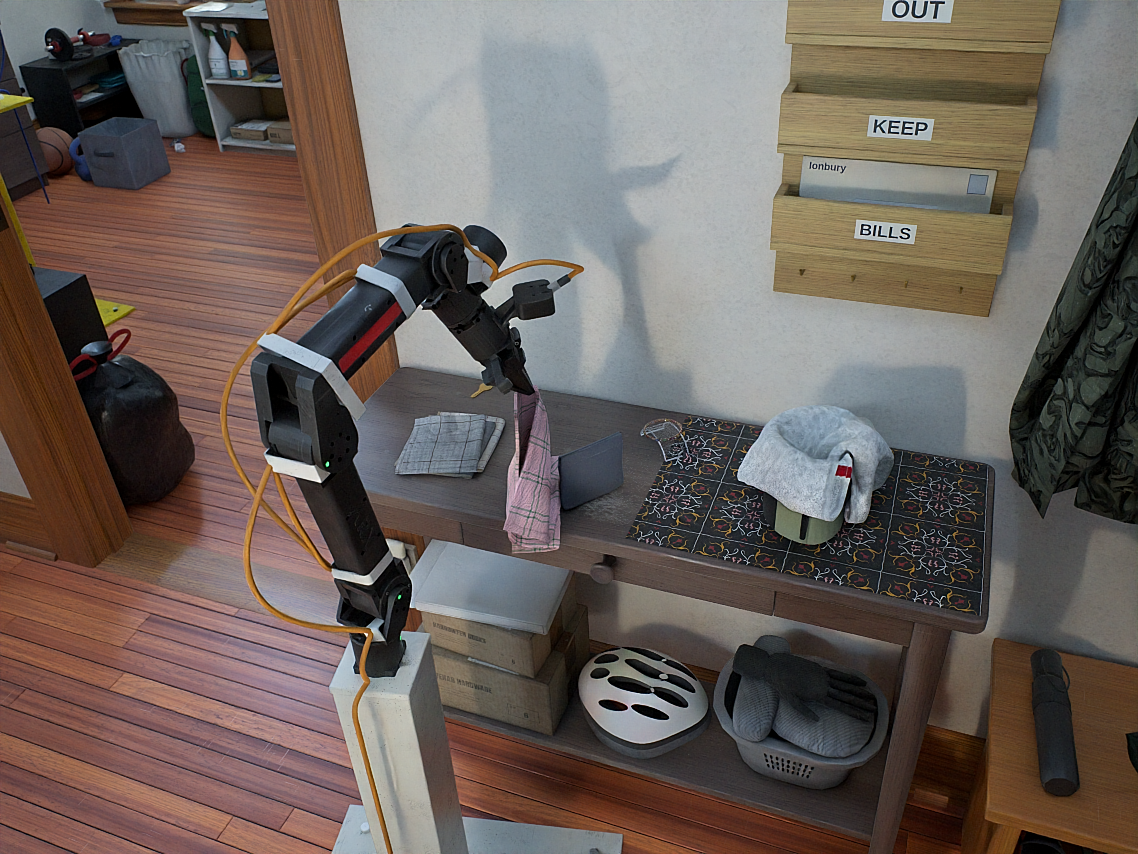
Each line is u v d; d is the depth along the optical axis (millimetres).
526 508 1291
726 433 1542
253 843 1886
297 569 2522
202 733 2107
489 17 1373
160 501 2788
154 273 4065
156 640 2341
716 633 1881
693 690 1714
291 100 1545
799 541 1318
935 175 1257
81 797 1990
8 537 2638
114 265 4152
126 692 2213
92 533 2532
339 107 1521
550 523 1362
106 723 2143
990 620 1629
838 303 1418
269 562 2550
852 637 1761
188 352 3496
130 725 2135
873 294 1380
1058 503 1466
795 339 1475
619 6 1300
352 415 1011
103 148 4806
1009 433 1369
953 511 1361
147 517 2730
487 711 1793
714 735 1748
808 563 1290
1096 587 1521
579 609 1827
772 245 1336
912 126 1186
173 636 2349
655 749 1698
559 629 1752
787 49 1253
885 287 1368
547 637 1708
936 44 1128
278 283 3926
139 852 1882
